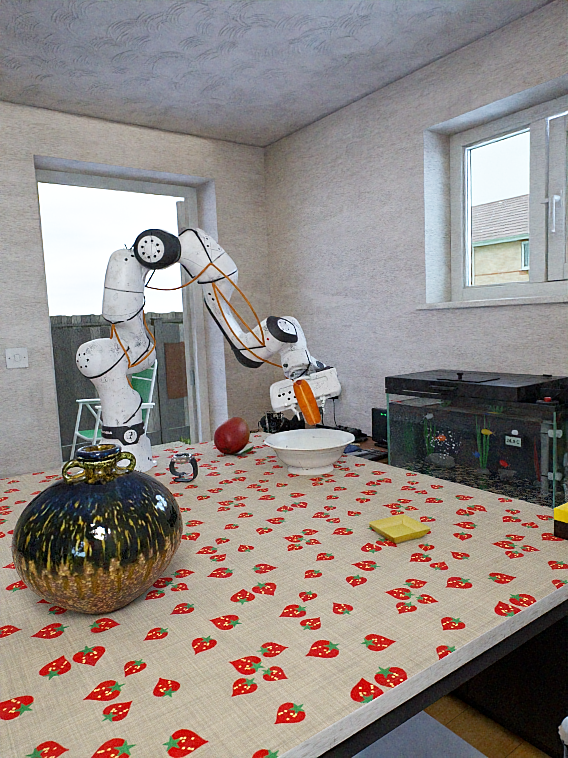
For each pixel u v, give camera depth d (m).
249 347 1.537
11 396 2.306
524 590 0.805
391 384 1.885
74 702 0.607
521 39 1.768
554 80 1.711
